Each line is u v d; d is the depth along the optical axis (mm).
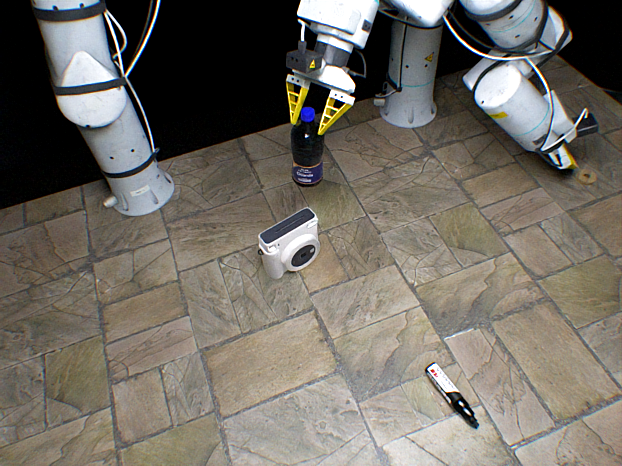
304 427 890
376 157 1300
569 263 1068
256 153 1336
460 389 915
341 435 877
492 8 816
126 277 1112
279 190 1248
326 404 912
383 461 847
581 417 873
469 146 1305
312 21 805
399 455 852
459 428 873
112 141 1061
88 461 875
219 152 1347
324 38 818
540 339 966
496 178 1231
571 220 1138
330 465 848
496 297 1028
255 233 1168
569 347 952
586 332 969
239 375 956
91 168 2661
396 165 1278
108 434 902
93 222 1219
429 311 1017
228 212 1213
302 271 1095
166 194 1244
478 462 838
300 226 1021
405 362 953
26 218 1240
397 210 1186
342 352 973
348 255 1114
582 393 898
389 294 1047
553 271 1058
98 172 2638
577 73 1468
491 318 999
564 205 1166
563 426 865
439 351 963
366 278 1074
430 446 858
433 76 1285
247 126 2798
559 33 986
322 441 873
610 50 3039
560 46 997
